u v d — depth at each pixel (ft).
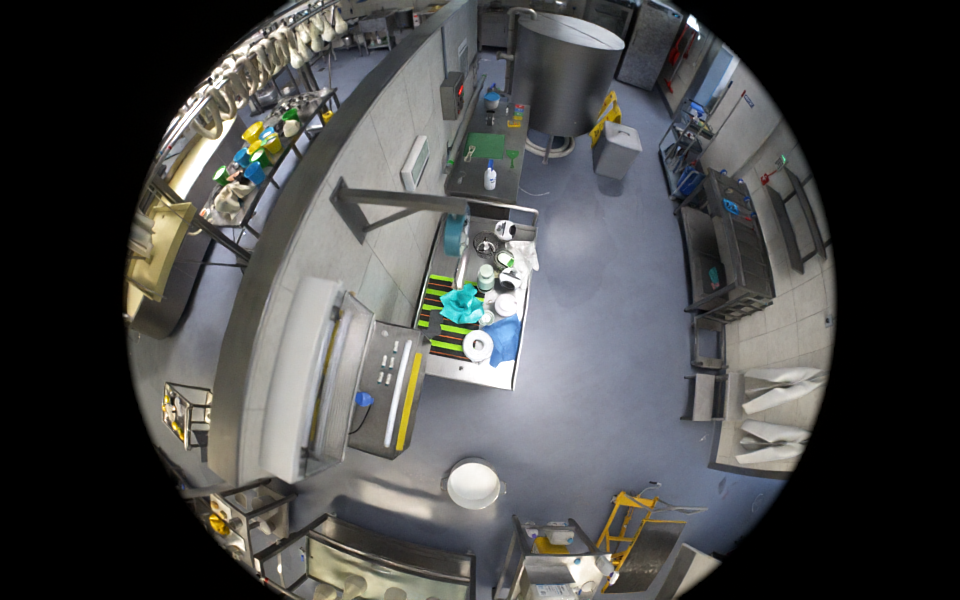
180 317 8.069
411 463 6.949
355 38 12.804
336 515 6.303
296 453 1.639
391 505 6.528
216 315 8.140
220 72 3.833
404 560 5.511
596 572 3.859
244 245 9.050
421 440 7.159
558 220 9.247
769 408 4.789
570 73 6.124
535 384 7.648
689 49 8.069
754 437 4.910
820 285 3.467
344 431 2.477
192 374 7.363
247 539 3.528
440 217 6.442
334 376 2.384
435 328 5.464
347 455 6.943
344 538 5.627
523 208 5.716
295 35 5.442
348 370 2.422
